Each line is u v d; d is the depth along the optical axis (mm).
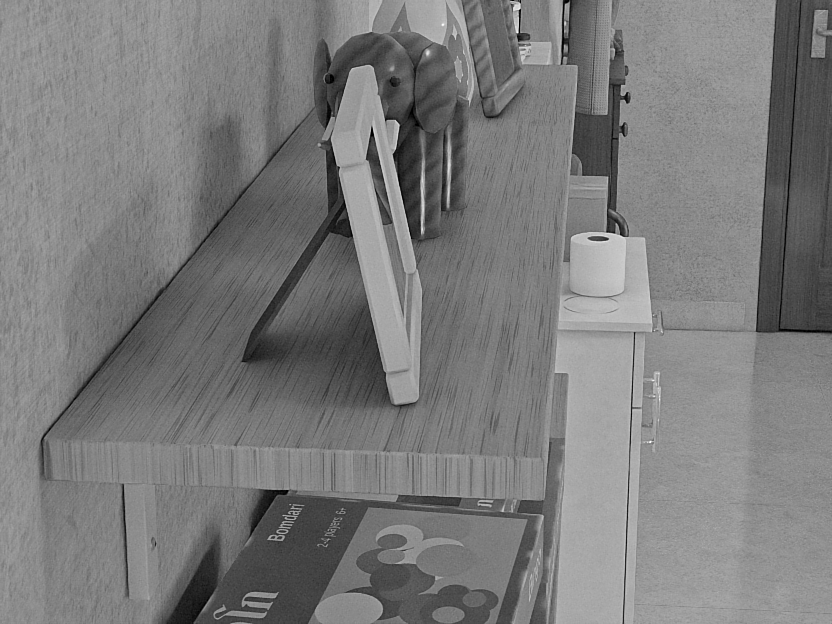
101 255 949
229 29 1264
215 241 1189
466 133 1261
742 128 5765
